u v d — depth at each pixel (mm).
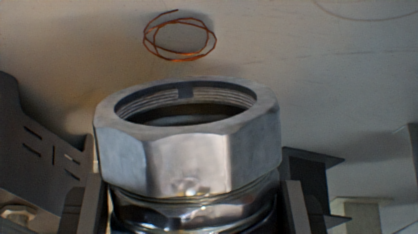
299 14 302
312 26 312
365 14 304
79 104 373
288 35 318
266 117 223
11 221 319
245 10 298
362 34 319
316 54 335
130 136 214
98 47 320
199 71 346
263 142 225
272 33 316
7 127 328
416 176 401
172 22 296
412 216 607
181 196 221
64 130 403
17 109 338
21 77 342
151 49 324
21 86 351
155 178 215
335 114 400
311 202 244
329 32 317
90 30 306
